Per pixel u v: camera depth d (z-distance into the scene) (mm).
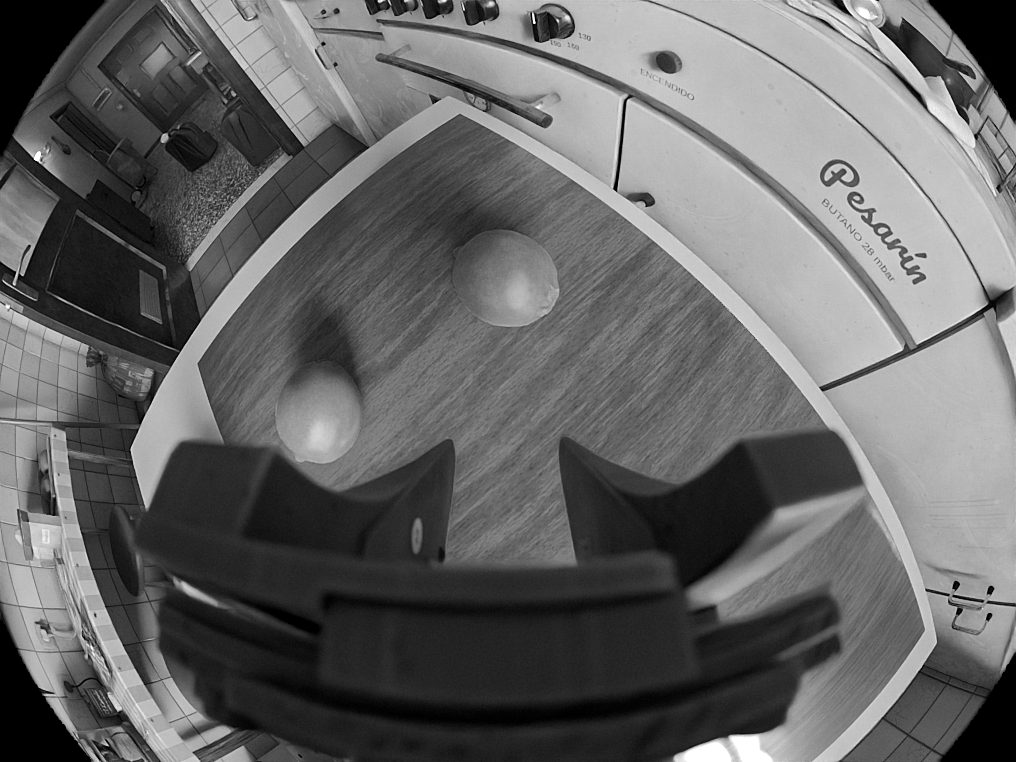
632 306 256
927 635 129
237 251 1278
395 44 435
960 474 158
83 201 510
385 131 963
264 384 286
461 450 251
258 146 1317
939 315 135
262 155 1382
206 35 483
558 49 270
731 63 159
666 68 203
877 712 118
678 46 179
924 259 127
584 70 275
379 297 285
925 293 141
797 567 198
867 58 72
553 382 252
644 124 286
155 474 294
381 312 282
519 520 236
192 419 296
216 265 1291
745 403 231
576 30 231
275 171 1369
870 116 98
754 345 238
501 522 238
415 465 104
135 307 799
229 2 417
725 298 249
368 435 262
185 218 1487
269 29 651
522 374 256
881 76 67
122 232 808
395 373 269
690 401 237
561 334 258
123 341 666
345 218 311
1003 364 75
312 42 625
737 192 264
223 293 323
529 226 280
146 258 970
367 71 641
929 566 233
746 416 229
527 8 233
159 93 1726
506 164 298
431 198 300
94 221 595
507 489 242
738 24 122
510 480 243
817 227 213
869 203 150
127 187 1804
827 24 82
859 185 148
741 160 233
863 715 127
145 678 405
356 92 824
